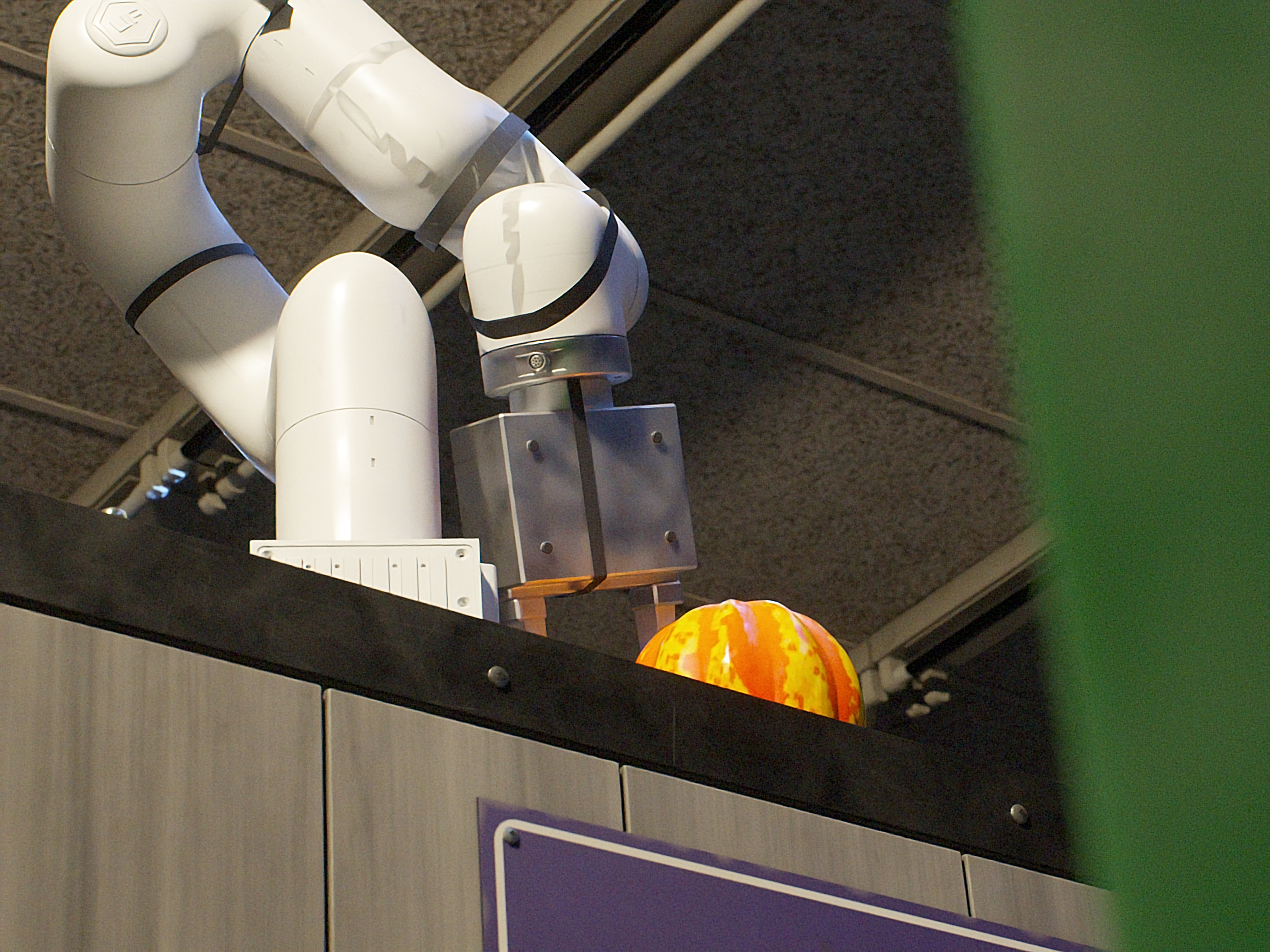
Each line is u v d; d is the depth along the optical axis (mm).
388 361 1552
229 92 3573
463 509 1627
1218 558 207
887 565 4647
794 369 4176
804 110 3710
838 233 3926
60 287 3847
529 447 1597
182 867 1209
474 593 1445
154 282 1701
